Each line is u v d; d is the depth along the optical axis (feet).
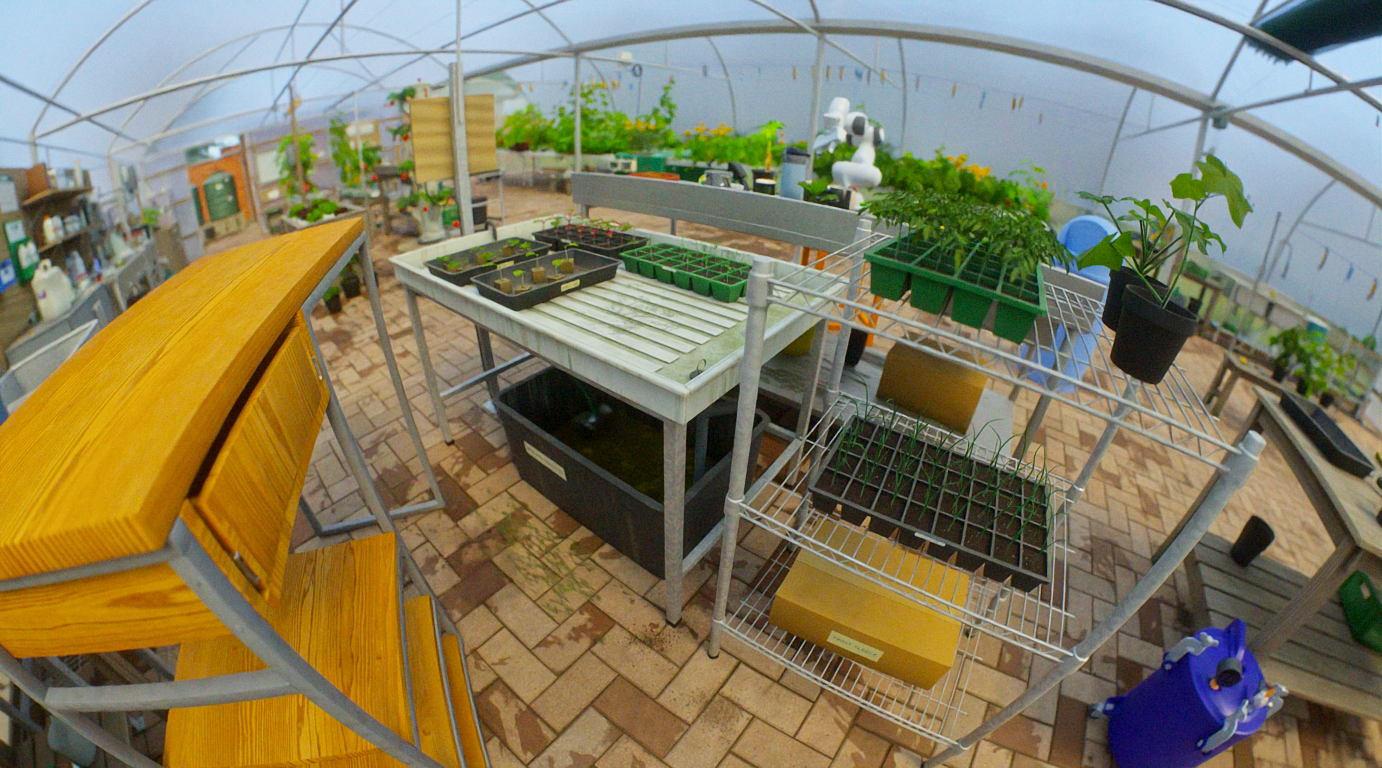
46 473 0.410
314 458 4.939
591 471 3.898
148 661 1.684
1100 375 8.502
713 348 3.171
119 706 0.500
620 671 3.293
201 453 0.766
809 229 4.412
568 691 3.086
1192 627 3.068
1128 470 5.592
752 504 5.070
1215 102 4.922
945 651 2.484
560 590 3.913
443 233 9.952
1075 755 2.337
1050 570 1.797
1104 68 6.297
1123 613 1.313
